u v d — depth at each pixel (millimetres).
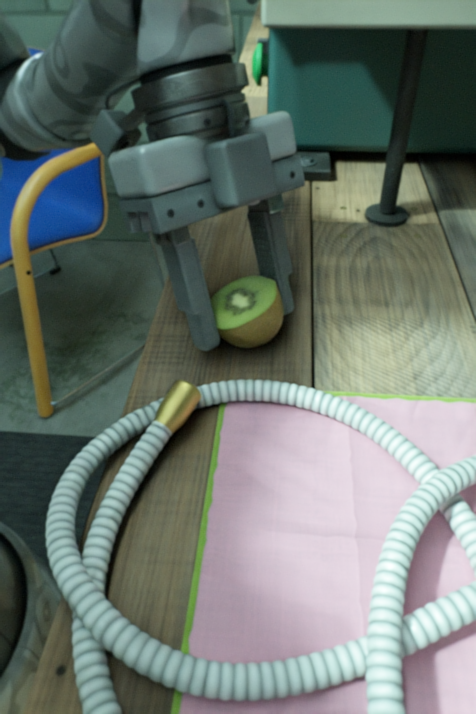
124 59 358
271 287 382
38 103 453
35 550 1275
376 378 378
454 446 332
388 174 511
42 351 1469
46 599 661
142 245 2282
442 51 555
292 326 421
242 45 1800
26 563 673
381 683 210
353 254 495
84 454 311
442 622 235
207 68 309
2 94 508
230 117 320
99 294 2030
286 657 246
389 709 204
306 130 617
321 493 309
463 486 285
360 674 231
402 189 589
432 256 491
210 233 527
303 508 302
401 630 235
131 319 1917
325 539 288
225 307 390
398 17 402
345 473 318
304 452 330
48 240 1420
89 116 445
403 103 470
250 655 247
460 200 569
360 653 232
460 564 277
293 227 533
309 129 616
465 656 245
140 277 2108
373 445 333
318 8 404
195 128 320
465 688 236
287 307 403
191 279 355
